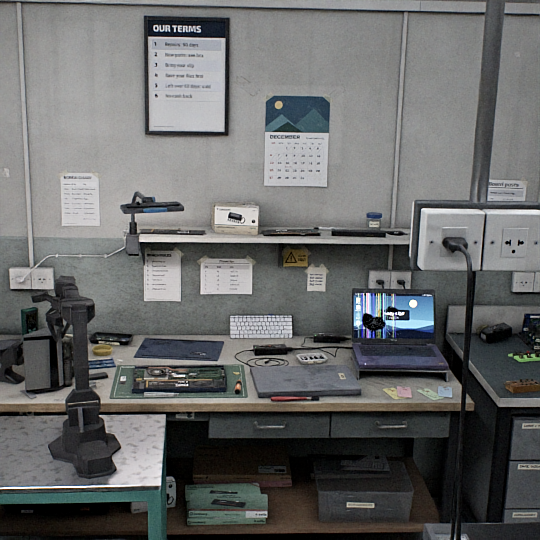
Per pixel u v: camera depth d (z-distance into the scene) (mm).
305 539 3479
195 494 3224
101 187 3392
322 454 3604
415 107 3377
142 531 3081
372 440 3743
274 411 2950
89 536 3466
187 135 3357
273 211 3454
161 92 3301
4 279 3468
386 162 3427
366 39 3299
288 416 2957
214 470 3407
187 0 3206
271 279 3528
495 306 3581
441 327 3623
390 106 3370
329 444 3737
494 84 1174
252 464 3462
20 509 3159
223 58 3280
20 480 2417
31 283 3454
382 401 2938
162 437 2699
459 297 3592
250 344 3464
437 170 3447
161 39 3250
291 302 3559
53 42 3240
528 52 3345
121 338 3487
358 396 2976
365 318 3333
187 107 3321
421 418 2986
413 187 3460
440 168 3445
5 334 3528
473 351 3383
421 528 3139
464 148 3430
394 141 3407
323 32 3284
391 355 3203
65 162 3359
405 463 3618
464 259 1205
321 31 3282
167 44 3256
